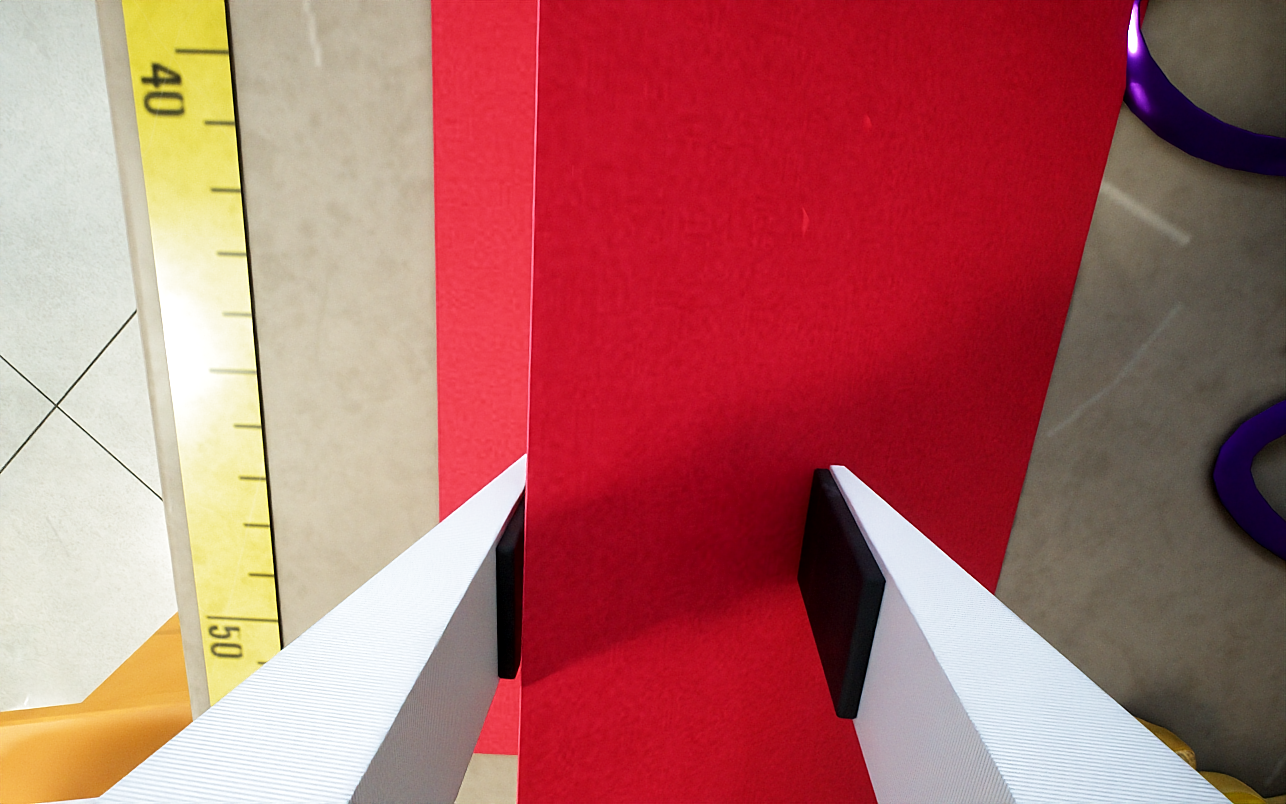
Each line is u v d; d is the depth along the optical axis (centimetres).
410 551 7.6
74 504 112.9
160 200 12.6
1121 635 14.4
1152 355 12.7
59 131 95.6
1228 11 11.0
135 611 118.6
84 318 103.5
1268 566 13.8
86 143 95.9
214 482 14.2
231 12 11.7
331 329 13.2
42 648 121.8
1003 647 6.0
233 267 12.9
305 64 11.9
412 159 12.3
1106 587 14.1
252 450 14.0
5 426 109.3
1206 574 13.9
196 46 11.8
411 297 13.0
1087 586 14.1
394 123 12.1
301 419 13.8
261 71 11.9
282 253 12.9
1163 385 12.9
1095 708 5.2
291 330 13.3
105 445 109.5
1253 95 11.4
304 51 11.8
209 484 14.3
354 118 12.1
